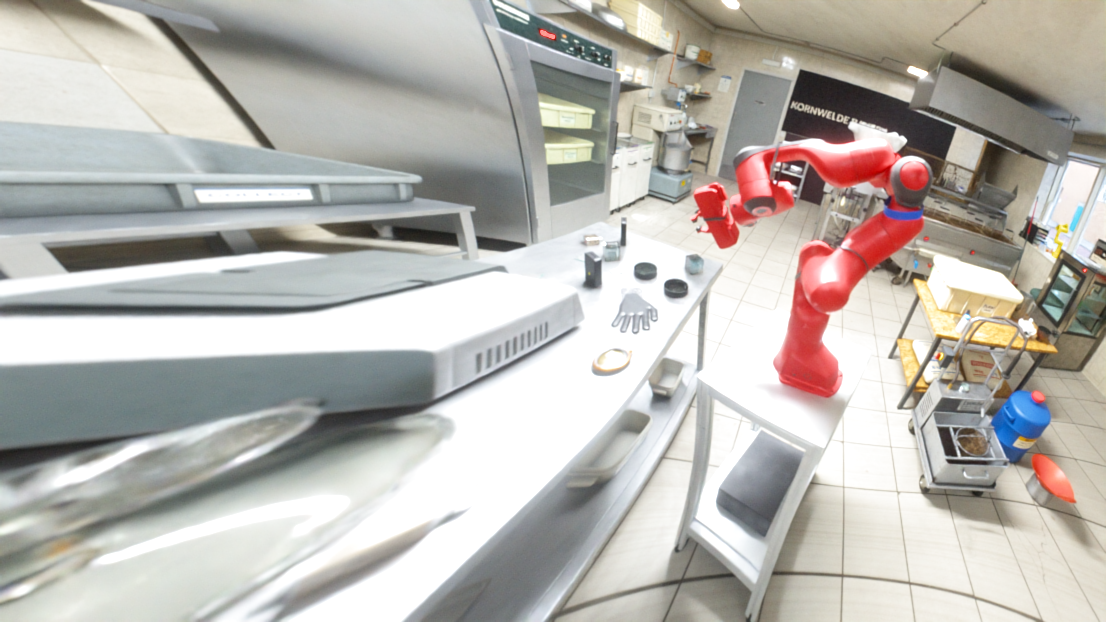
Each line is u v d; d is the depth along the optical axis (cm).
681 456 125.3
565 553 86.0
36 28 161.5
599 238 113.3
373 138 179.7
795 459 121.7
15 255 133.5
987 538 133.0
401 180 167.2
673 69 415.9
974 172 431.5
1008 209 583.9
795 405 79.2
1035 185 512.0
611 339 76.3
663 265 119.7
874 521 124.8
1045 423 163.6
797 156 85.2
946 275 202.7
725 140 556.7
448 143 180.3
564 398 60.3
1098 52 180.3
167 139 164.0
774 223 454.2
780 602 100.0
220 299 57.5
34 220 137.3
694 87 444.3
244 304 57.0
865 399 203.8
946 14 218.4
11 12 159.8
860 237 80.2
